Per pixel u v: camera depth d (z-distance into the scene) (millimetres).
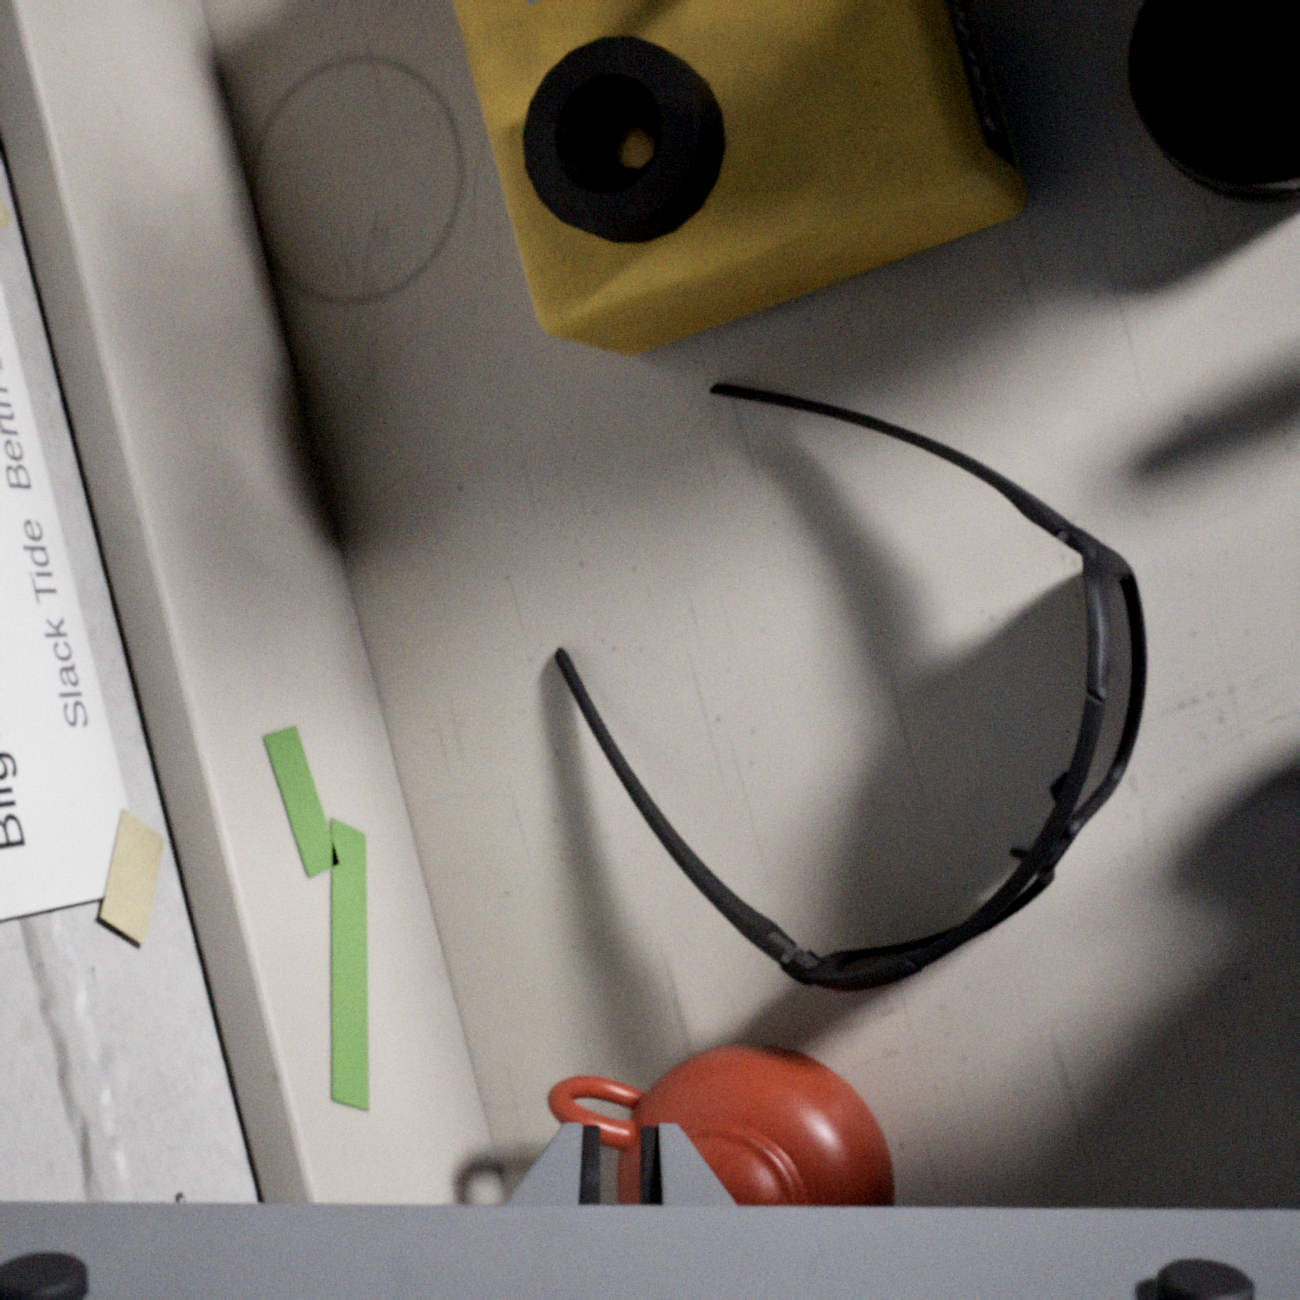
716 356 601
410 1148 598
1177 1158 555
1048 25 558
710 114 519
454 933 644
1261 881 544
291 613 618
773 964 601
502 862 636
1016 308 565
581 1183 208
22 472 549
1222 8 514
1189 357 546
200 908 562
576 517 621
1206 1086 552
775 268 542
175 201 621
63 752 533
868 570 585
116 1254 133
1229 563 544
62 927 519
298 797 594
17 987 499
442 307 637
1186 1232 138
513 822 634
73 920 523
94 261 575
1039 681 566
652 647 613
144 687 567
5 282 568
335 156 651
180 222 621
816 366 589
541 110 528
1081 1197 566
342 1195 562
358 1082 582
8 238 575
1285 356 536
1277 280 536
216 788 560
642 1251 134
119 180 597
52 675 538
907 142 508
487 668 636
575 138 538
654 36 534
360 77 646
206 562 585
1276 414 538
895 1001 586
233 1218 138
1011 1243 136
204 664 570
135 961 541
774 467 595
